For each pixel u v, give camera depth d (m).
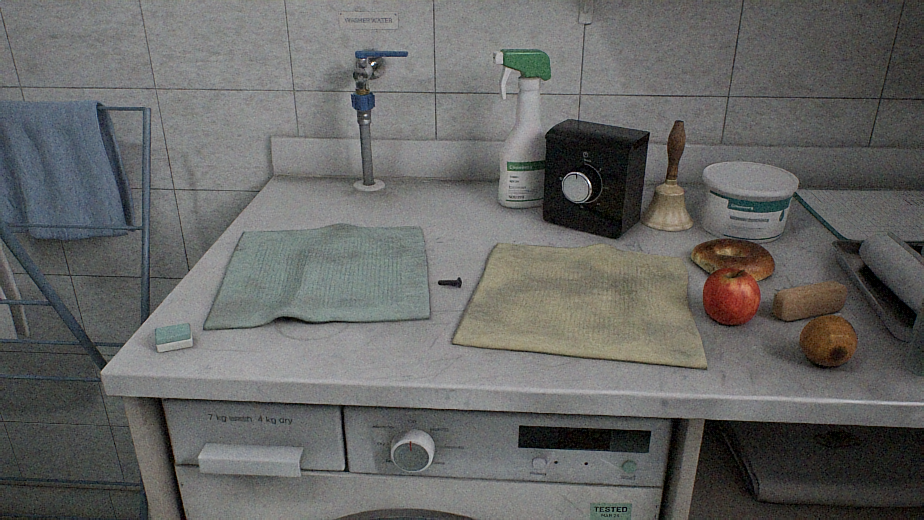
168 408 0.879
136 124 1.359
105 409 1.658
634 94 1.275
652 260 1.031
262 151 1.365
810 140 1.289
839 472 1.066
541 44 1.249
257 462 0.873
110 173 1.295
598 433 0.850
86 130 1.256
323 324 0.888
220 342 0.853
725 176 1.108
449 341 0.854
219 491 0.937
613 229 1.098
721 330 0.874
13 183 1.319
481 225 1.156
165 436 0.923
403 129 1.329
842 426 1.150
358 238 1.102
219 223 1.436
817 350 0.784
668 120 1.290
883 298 0.934
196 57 1.297
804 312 0.889
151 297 1.520
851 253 1.041
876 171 1.290
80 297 1.532
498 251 1.059
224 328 0.877
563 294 0.946
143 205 1.258
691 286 0.973
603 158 1.065
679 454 0.849
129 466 1.727
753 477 1.065
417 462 0.863
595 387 0.773
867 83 1.241
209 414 0.878
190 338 0.839
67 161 1.285
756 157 1.294
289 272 0.999
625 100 1.280
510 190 1.200
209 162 1.382
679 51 1.239
